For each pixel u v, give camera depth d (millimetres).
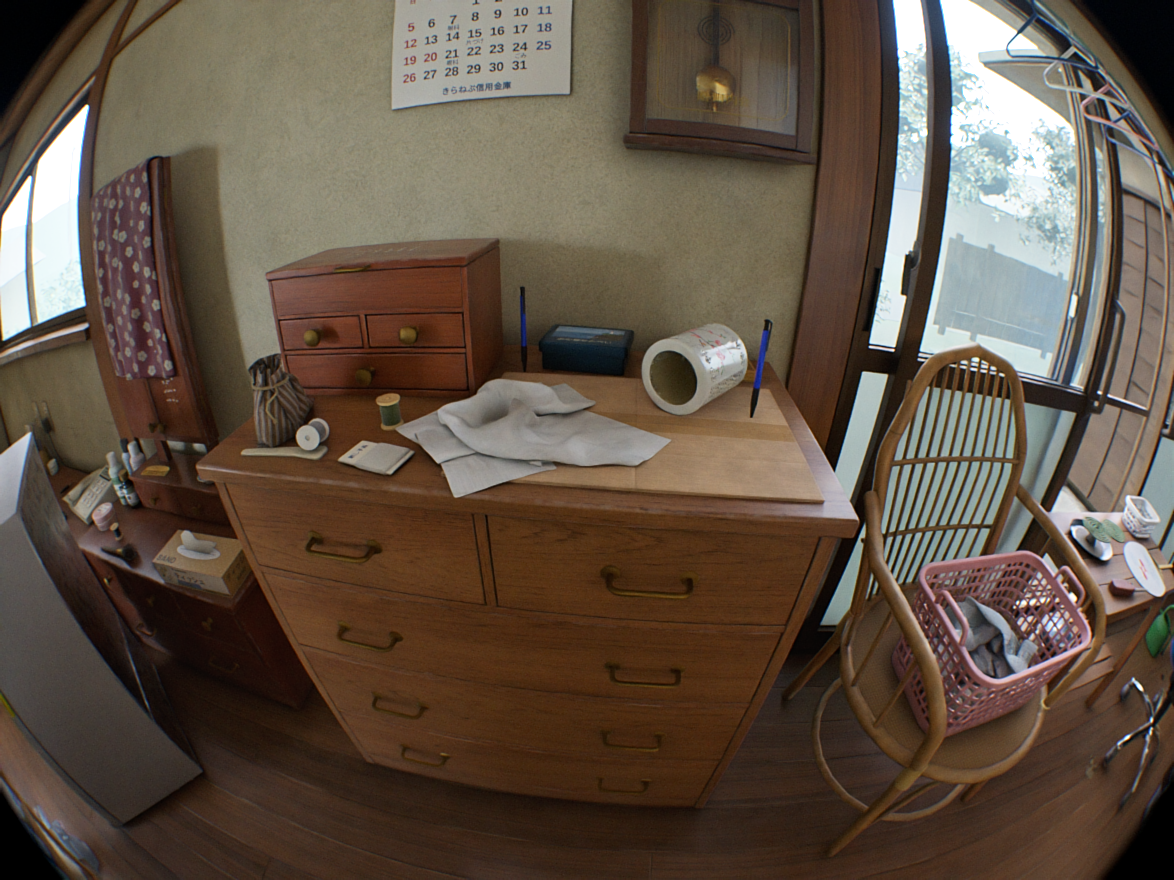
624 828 906
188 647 1057
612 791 845
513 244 857
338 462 562
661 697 696
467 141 764
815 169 725
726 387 675
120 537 984
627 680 679
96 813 527
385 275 629
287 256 893
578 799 963
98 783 529
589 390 736
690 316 893
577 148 759
